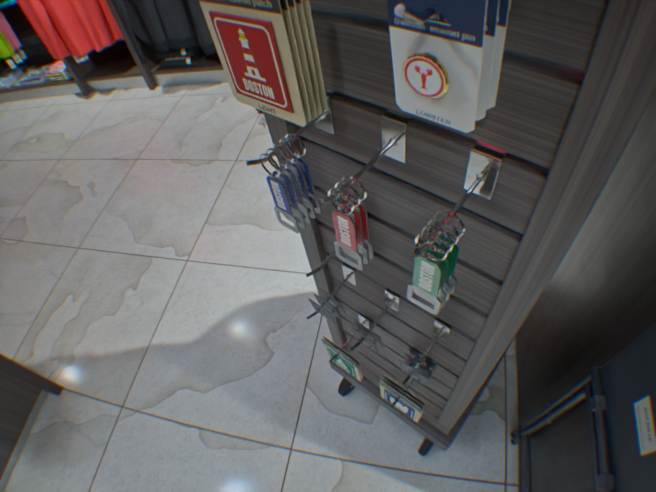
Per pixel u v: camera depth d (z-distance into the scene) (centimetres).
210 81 244.8
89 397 127.5
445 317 51.7
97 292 155.2
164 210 179.2
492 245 35.8
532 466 88.6
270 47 24.5
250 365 128.3
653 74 16.9
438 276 30.2
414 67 18.6
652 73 16.9
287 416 116.8
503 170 29.1
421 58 17.9
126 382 129.6
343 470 105.5
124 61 264.7
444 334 55.0
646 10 15.2
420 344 63.9
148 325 142.6
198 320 141.3
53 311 152.2
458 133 29.6
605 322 63.1
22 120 264.1
